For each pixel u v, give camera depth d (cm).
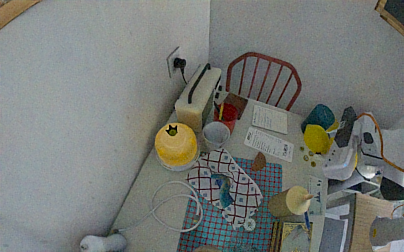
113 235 33.8
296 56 65.4
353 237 39.5
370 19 31.3
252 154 52.5
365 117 23.3
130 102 36.6
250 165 50.0
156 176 48.3
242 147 53.9
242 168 49.5
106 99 28.5
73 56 17.8
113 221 40.8
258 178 47.6
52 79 15.7
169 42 43.6
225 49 79.1
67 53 16.6
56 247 18.6
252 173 48.6
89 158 27.7
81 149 25.1
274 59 67.3
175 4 37.5
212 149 48.0
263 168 49.4
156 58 40.6
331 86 67.6
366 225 40.7
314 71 66.6
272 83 85.0
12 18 6.0
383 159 18.8
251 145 54.2
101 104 27.5
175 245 37.1
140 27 29.6
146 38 33.2
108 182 35.7
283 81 80.6
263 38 65.7
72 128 22.0
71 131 21.9
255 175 48.2
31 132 14.2
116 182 39.3
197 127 53.1
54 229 18.9
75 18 15.1
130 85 34.5
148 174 48.6
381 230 32.1
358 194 50.0
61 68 16.6
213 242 37.5
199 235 38.6
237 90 100.2
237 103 62.2
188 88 51.0
